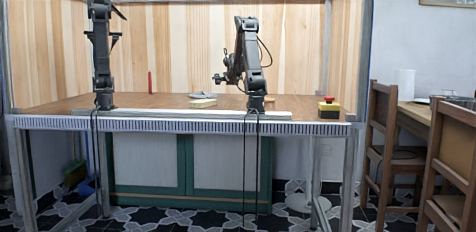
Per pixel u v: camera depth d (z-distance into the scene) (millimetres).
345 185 1309
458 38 2357
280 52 2008
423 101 2203
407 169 1985
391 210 2052
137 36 2078
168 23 2043
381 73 2475
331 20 1892
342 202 1348
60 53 1781
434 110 1447
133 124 1309
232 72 1689
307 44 1983
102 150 2191
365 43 1201
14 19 1415
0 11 1311
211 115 1317
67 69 1852
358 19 1344
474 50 2357
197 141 2310
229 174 2326
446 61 2399
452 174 1277
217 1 1990
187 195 2385
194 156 2333
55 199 2535
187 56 2069
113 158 2407
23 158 1440
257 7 1974
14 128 1413
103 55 1342
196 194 2376
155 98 1852
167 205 2444
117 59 2117
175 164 2361
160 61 2092
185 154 2330
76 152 2827
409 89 2268
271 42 2002
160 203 2448
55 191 2535
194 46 2053
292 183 2705
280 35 1990
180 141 2316
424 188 1518
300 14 1956
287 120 1276
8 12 1333
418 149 2296
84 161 2829
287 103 1690
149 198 2451
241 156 2292
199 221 2256
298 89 2037
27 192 1466
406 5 2365
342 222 1338
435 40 2383
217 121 1272
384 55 2449
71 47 1884
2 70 1357
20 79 1477
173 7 2023
